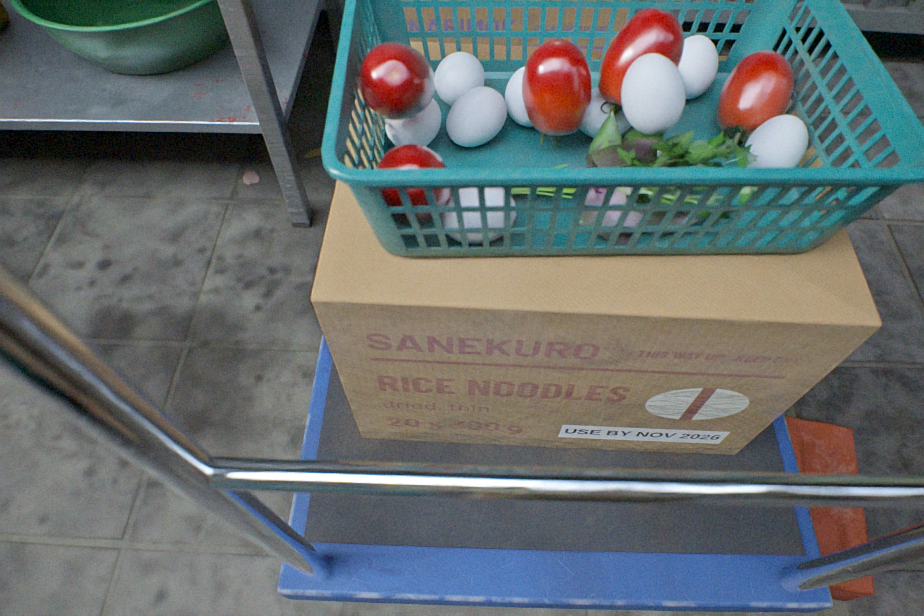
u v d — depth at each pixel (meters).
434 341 0.477
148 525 0.776
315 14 1.034
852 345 0.454
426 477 0.309
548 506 0.632
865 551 0.470
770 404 0.549
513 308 0.434
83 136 1.176
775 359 0.477
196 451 0.291
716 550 0.609
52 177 1.114
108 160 1.140
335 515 0.624
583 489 0.308
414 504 0.631
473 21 0.535
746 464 0.659
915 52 1.576
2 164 1.132
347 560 0.603
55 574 0.741
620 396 0.548
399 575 0.596
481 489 0.308
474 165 0.508
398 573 0.597
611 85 0.455
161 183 1.108
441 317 0.446
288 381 0.893
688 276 0.450
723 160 0.516
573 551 0.610
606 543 0.612
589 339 0.464
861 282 0.450
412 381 0.540
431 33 0.542
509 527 0.620
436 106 0.498
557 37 0.547
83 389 0.205
